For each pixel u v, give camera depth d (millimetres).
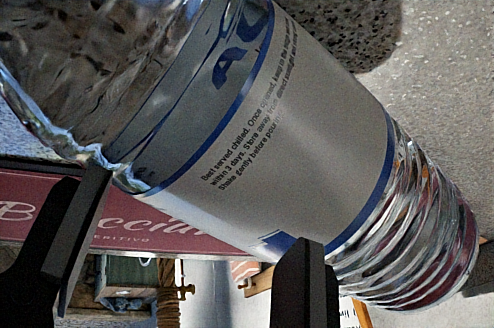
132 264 2391
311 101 133
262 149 127
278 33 128
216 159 124
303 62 133
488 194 463
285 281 126
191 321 2124
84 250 105
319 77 137
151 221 420
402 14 197
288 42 130
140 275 2385
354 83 157
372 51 222
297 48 133
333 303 117
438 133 314
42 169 302
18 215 378
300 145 133
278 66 125
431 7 192
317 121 135
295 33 136
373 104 162
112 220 409
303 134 132
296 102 129
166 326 712
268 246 159
